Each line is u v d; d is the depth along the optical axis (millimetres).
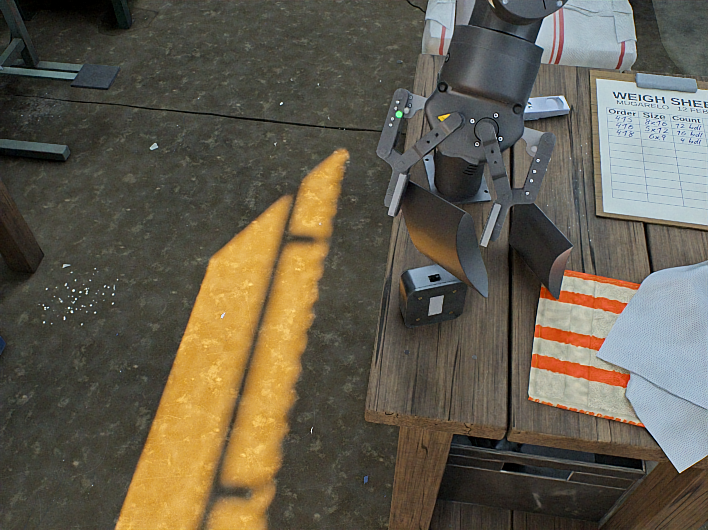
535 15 467
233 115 2236
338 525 1421
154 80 2355
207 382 1630
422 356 774
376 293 1788
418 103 569
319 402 1595
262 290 1797
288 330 1719
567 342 779
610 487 1078
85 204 1994
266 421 1566
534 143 555
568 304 810
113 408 1590
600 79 1076
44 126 2210
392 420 744
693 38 2480
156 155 2121
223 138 2167
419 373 760
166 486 1475
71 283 1816
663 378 741
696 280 790
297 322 1733
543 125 1016
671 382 739
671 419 717
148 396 1608
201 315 1749
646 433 714
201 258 1865
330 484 1474
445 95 557
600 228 890
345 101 2276
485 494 1179
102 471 1496
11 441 1541
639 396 725
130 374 1645
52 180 2057
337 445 1529
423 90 1070
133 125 2210
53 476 1490
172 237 1913
